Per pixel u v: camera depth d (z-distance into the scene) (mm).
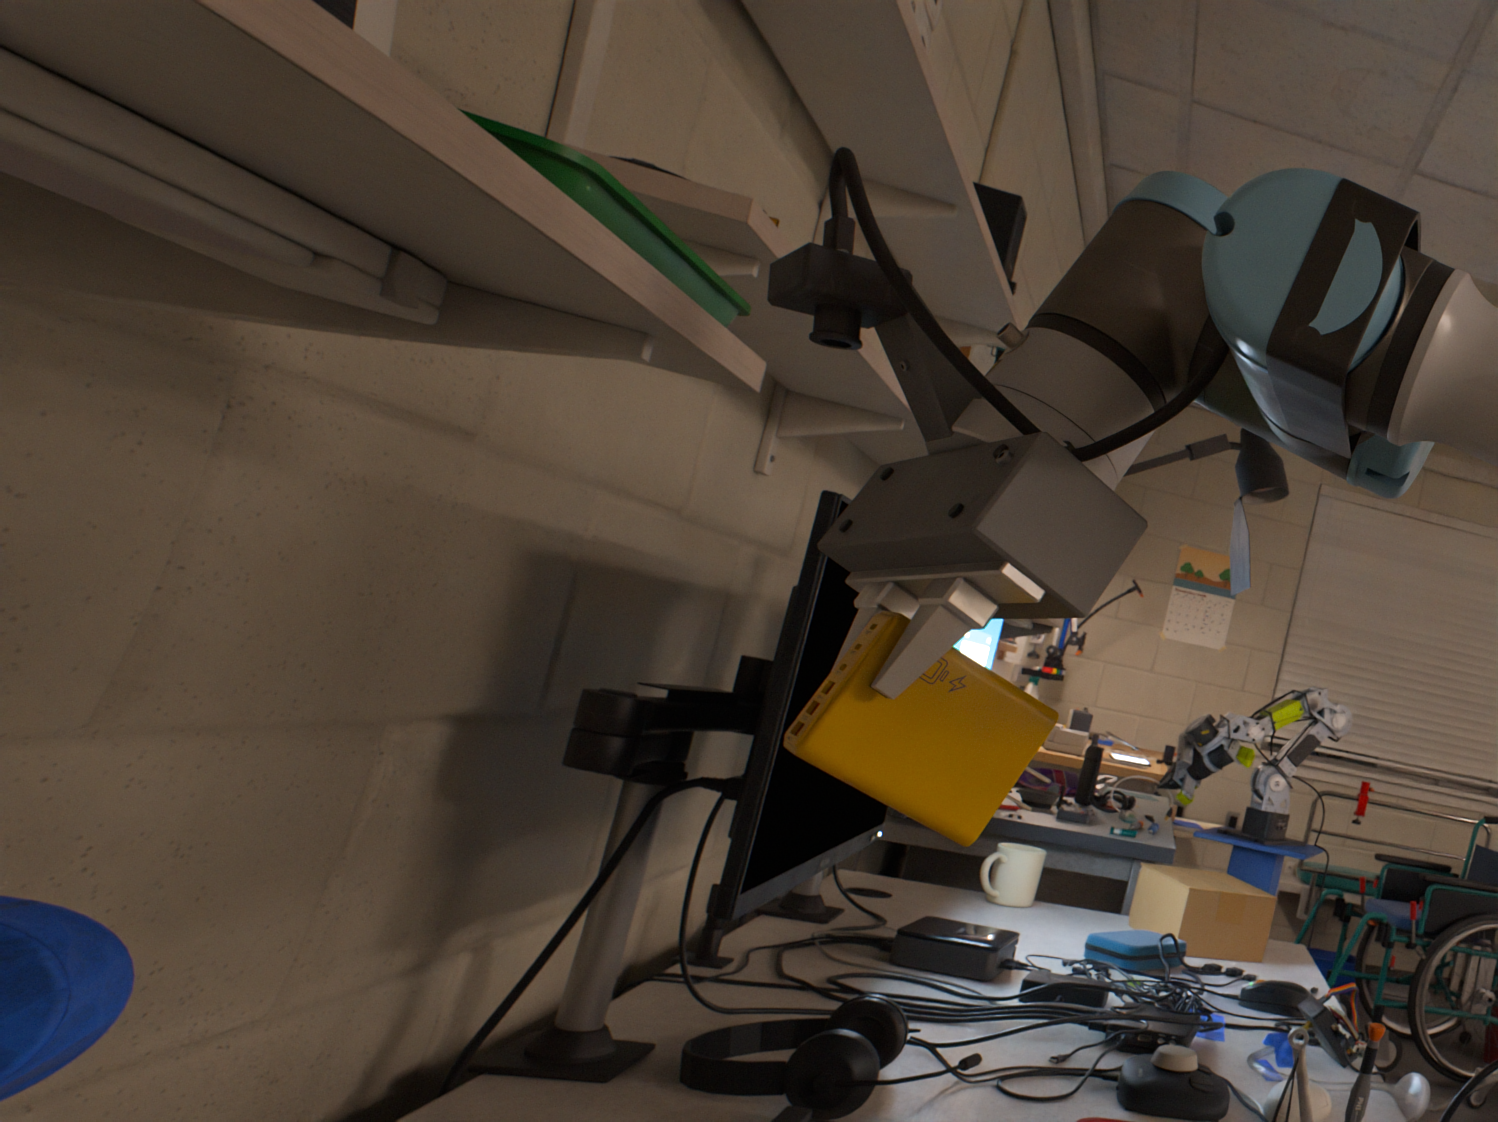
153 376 713
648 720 1022
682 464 1314
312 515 816
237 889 853
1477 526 6239
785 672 963
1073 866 2458
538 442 1029
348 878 942
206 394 737
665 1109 1053
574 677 1186
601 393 1111
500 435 975
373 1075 1051
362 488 849
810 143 1465
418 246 547
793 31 1215
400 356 854
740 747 1728
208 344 734
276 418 777
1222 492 5950
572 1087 1064
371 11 792
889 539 477
